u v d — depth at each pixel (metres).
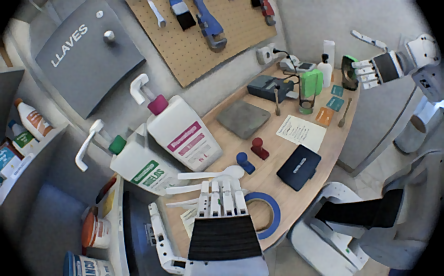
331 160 0.222
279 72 0.599
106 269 0.089
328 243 0.318
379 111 0.278
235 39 0.409
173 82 0.395
